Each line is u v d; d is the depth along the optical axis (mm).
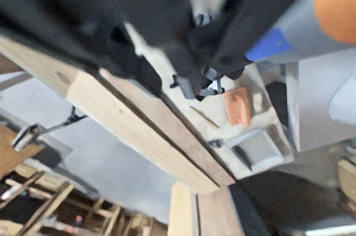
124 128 456
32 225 1974
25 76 536
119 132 467
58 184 2286
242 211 1474
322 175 2005
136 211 3075
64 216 2344
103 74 366
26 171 2058
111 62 55
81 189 2526
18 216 1951
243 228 1208
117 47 65
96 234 2262
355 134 465
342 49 69
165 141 486
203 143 512
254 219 1612
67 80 360
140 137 479
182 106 418
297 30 66
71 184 2372
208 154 521
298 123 446
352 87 345
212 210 1453
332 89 372
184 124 447
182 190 1961
